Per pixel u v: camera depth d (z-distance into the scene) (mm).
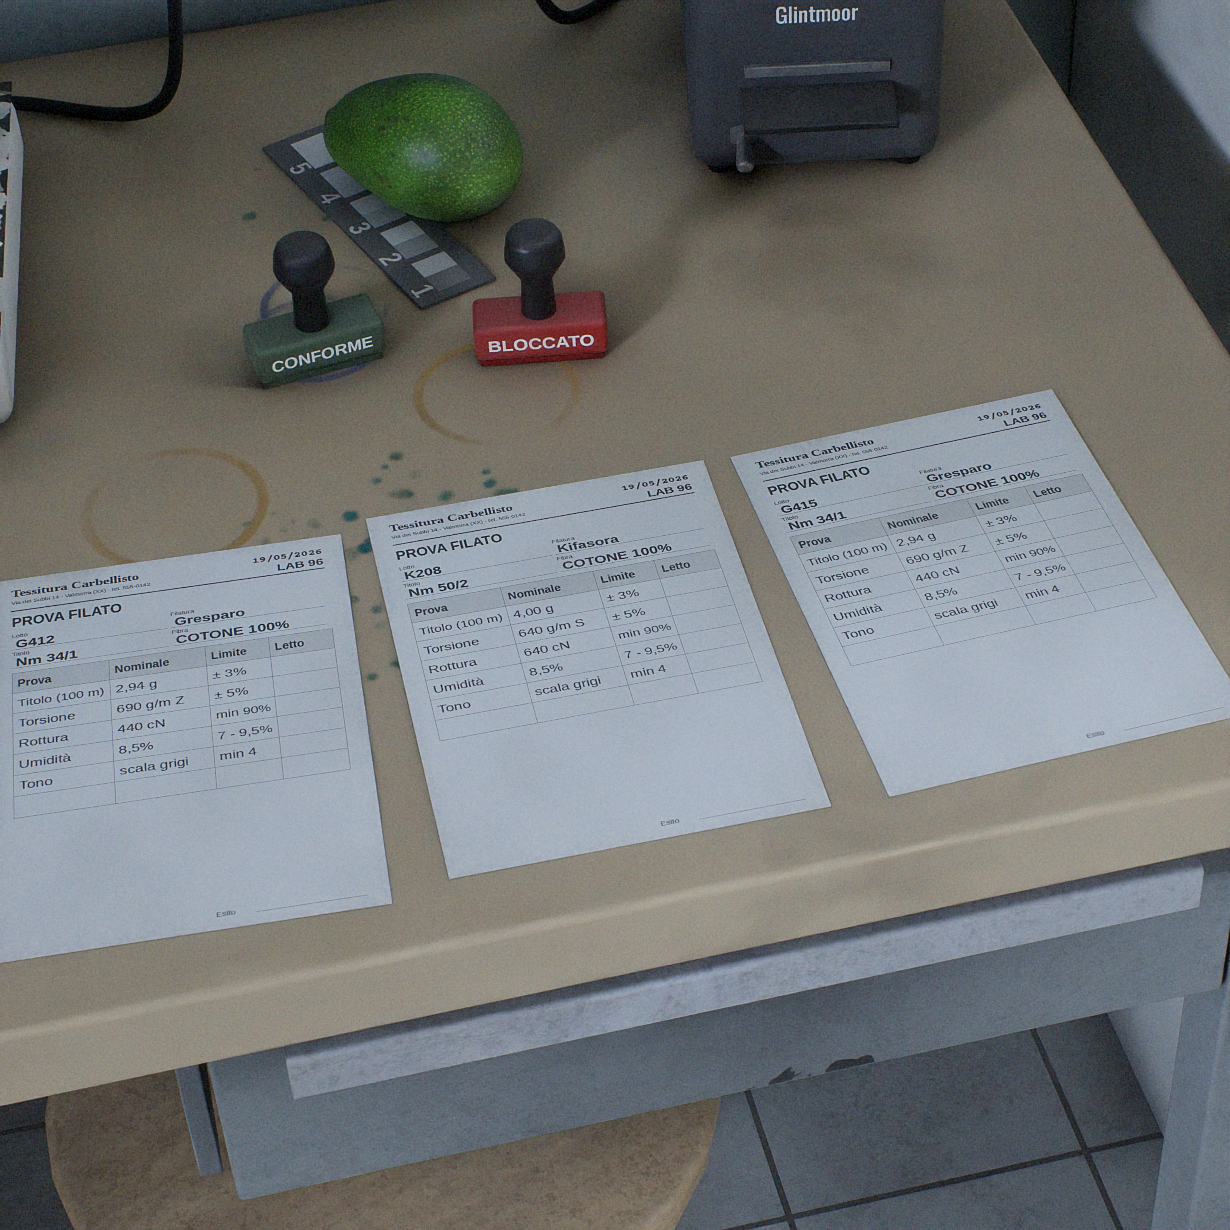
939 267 1345
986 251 1352
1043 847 1102
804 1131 1910
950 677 1149
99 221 1401
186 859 1097
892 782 1110
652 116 1445
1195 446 1245
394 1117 1171
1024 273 1339
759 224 1376
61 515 1245
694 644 1170
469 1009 1106
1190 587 1182
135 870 1094
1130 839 1111
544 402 1286
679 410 1278
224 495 1250
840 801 1105
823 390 1284
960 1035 1222
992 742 1123
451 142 1341
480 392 1293
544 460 1257
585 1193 1305
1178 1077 1337
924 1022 1210
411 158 1346
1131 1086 1925
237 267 1369
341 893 1081
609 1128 1330
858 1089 1933
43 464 1271
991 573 1192
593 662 1165
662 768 1121
